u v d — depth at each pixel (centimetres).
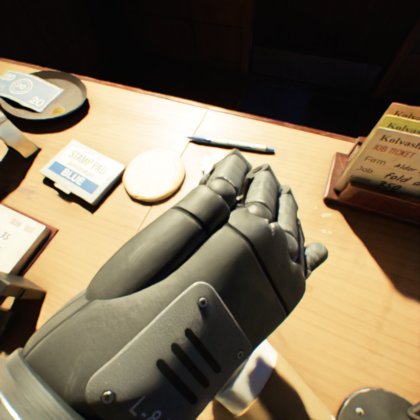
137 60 200.2
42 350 6.1
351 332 24.4
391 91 161.2
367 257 27.6
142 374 5.9
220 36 174.8
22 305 27.9
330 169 32.6
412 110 22.2
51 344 6.1
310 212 30.7
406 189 25.9
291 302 8.8
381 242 28.3
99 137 39.4
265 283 8.0
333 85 173.0
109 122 40.8
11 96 42.6
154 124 39.8
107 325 6.3
